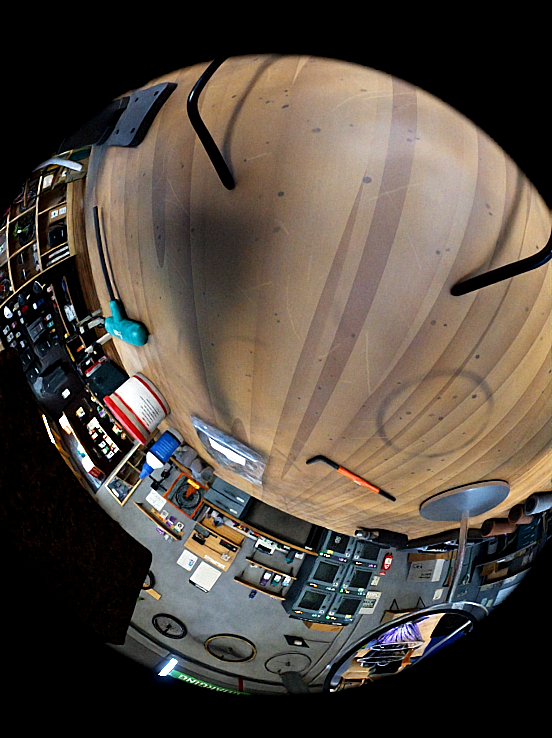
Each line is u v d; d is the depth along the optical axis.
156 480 2.387
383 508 0.208
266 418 0.177
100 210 0.099
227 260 0.098
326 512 0.303
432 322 0.071
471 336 0.063
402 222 0.053
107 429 2.709
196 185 0.071
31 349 1.560
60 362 2.361
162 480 2.285
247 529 1.947
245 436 0.222
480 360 0.065
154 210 0.089
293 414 0.156
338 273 0.080
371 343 0.093
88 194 0.085
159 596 1.097
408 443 0.121
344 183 0.052
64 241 1.463
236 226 0.083
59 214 0.906
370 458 0.150
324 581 1.401
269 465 0.250
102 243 0.129
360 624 0.999
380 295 0.077
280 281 0.094
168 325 0.158
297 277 0.089
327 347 0.106
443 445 0.106
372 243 0.064
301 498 0.296
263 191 0.066
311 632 0.989
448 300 0.061
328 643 0.767
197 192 0.074
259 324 0.117
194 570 1.585
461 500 0.118
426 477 0.135
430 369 0.084
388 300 0.076
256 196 0.069
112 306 0.164
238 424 0.210
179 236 0.097
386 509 0.207
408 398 0.101
